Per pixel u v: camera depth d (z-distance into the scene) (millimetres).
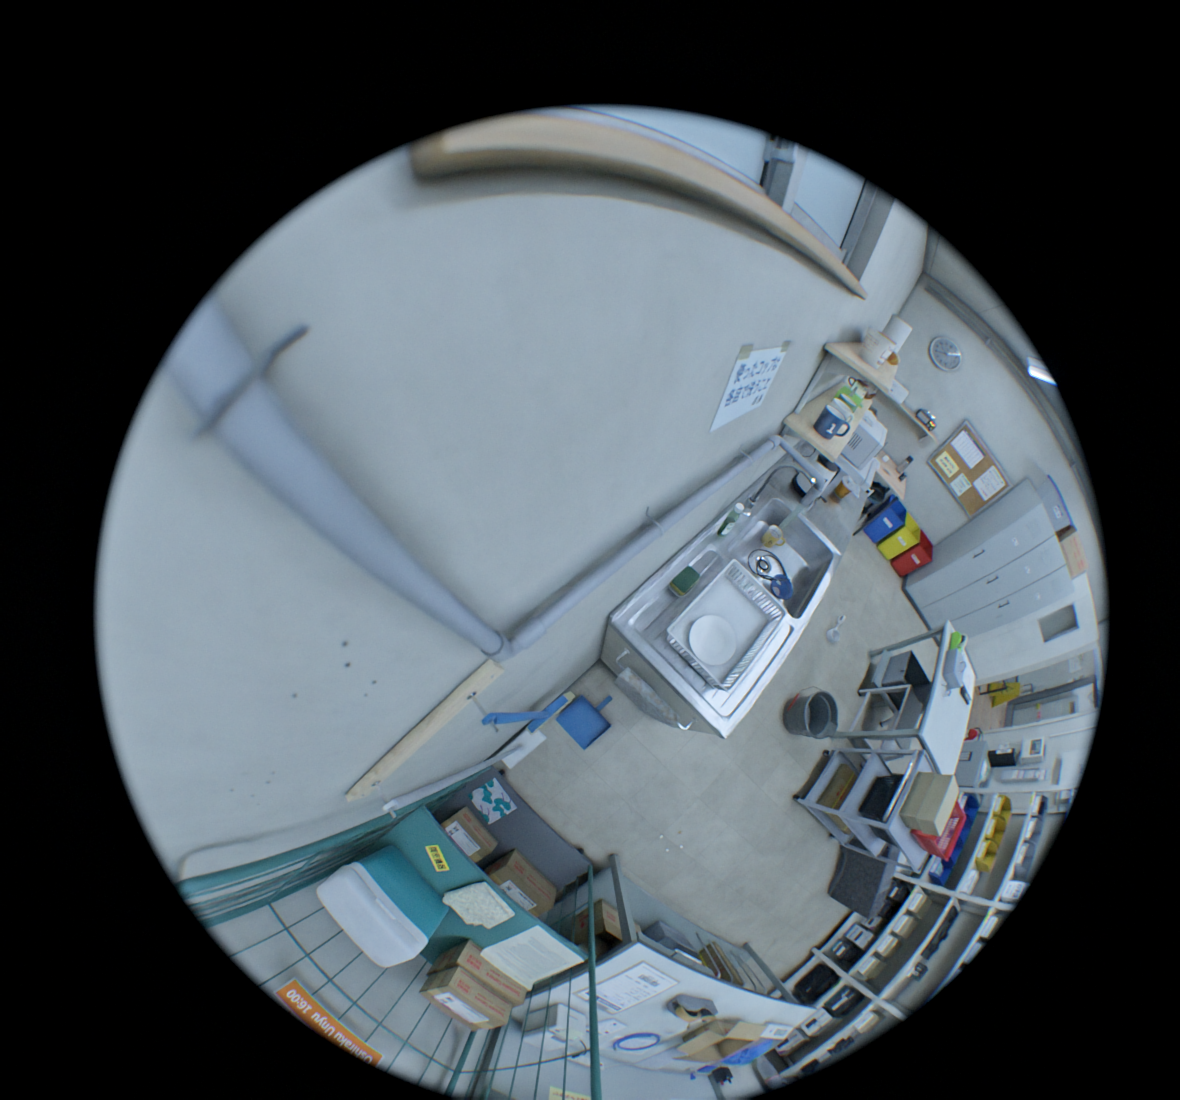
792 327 265
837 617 1867
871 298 291
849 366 427
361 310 50
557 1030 281
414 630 252
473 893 547
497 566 289
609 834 1376
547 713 1026
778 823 1383
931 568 1630
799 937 1000
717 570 1029
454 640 327
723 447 502
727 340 225
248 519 69
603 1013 395
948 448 1071
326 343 50
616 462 299
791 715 1526
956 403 765
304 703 172
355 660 205
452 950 448
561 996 432
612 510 386
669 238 88
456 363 106
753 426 528
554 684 1159
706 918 1155
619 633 954
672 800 1452
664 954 534
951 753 764
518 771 1476
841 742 1555
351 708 239
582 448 242
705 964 835
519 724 1314
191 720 59
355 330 56
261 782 148
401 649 254
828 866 1228
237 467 51
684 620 956
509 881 960
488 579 294
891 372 465
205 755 72
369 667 228
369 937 277
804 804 1289
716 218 73
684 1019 315
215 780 83
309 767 221
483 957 448
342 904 302
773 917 1113
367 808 498
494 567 286
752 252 113
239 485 56
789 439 996
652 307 144
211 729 79
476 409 140
